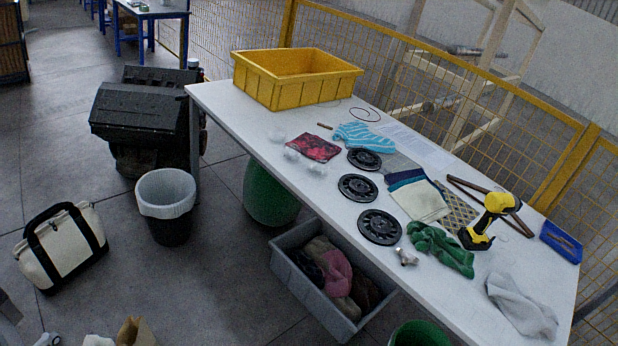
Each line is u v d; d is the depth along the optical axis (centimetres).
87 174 182.4
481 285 78.1
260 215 174.4
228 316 133.2
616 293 188.0
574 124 99.5
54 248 111.0
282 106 136.6
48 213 107.7
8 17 215.9
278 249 145.1
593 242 242.4
